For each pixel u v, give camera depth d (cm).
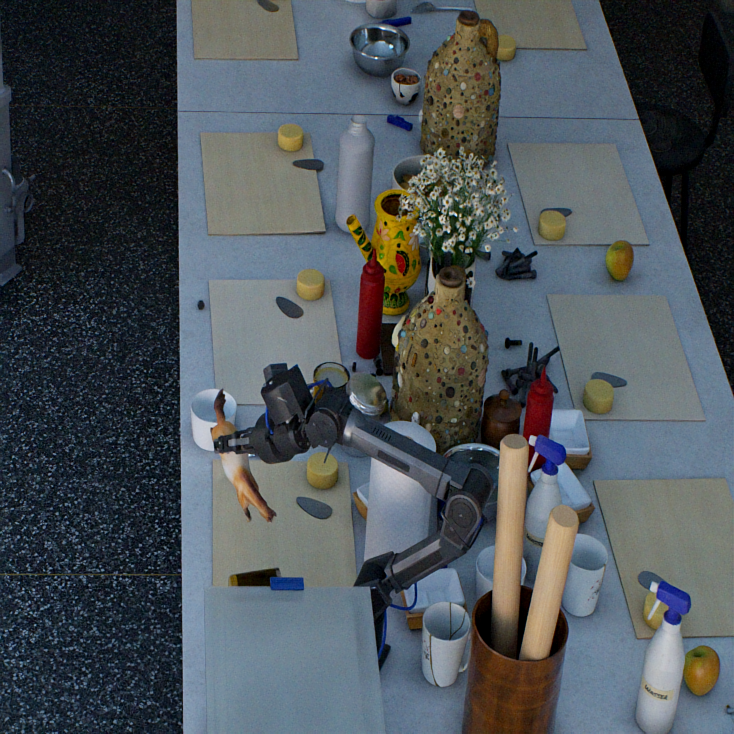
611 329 415.4
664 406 396.9
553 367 405.4
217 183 449.6
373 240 409.6
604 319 417.9
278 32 503.1
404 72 482.6
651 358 408.5
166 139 625.9
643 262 435.2
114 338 547.6
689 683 336.6
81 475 504.3
